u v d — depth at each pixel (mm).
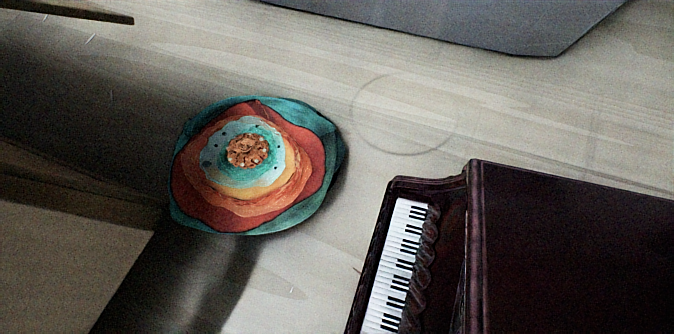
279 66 194
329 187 151
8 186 89
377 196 158
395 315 85
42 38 220
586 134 161
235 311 143
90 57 209
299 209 143
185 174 151
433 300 71
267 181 143
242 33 206
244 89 189
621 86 170
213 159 154
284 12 210
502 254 52
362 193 159
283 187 142
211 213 144
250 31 206
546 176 65
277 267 149
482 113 170
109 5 227
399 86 181
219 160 151
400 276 88
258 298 145
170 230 160
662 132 158
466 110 172
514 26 159
